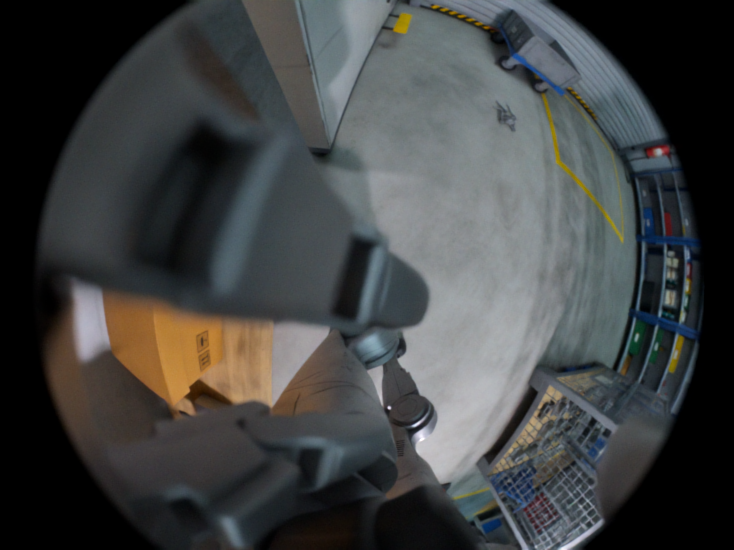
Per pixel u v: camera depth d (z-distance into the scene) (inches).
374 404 5.20
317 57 6.66
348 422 2.20
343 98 15.56
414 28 17.85
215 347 15.30
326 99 11.53
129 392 11.45
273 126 5.14
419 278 2.35
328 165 23.43
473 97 22.12
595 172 25.09
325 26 4.75
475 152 24.01
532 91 21.24
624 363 32.96
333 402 4.40
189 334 11.38
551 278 28.05
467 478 36.55
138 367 7.75
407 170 24.12
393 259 2.01
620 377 20.86
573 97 20.25
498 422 32.61
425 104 22.36
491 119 22.98
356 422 2.25
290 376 27.53
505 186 25.05
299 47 5.05
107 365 8.31
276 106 4.65
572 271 28.34
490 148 23.94
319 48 6.12
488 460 32.26
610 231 28.09
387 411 16.65
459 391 29.88
